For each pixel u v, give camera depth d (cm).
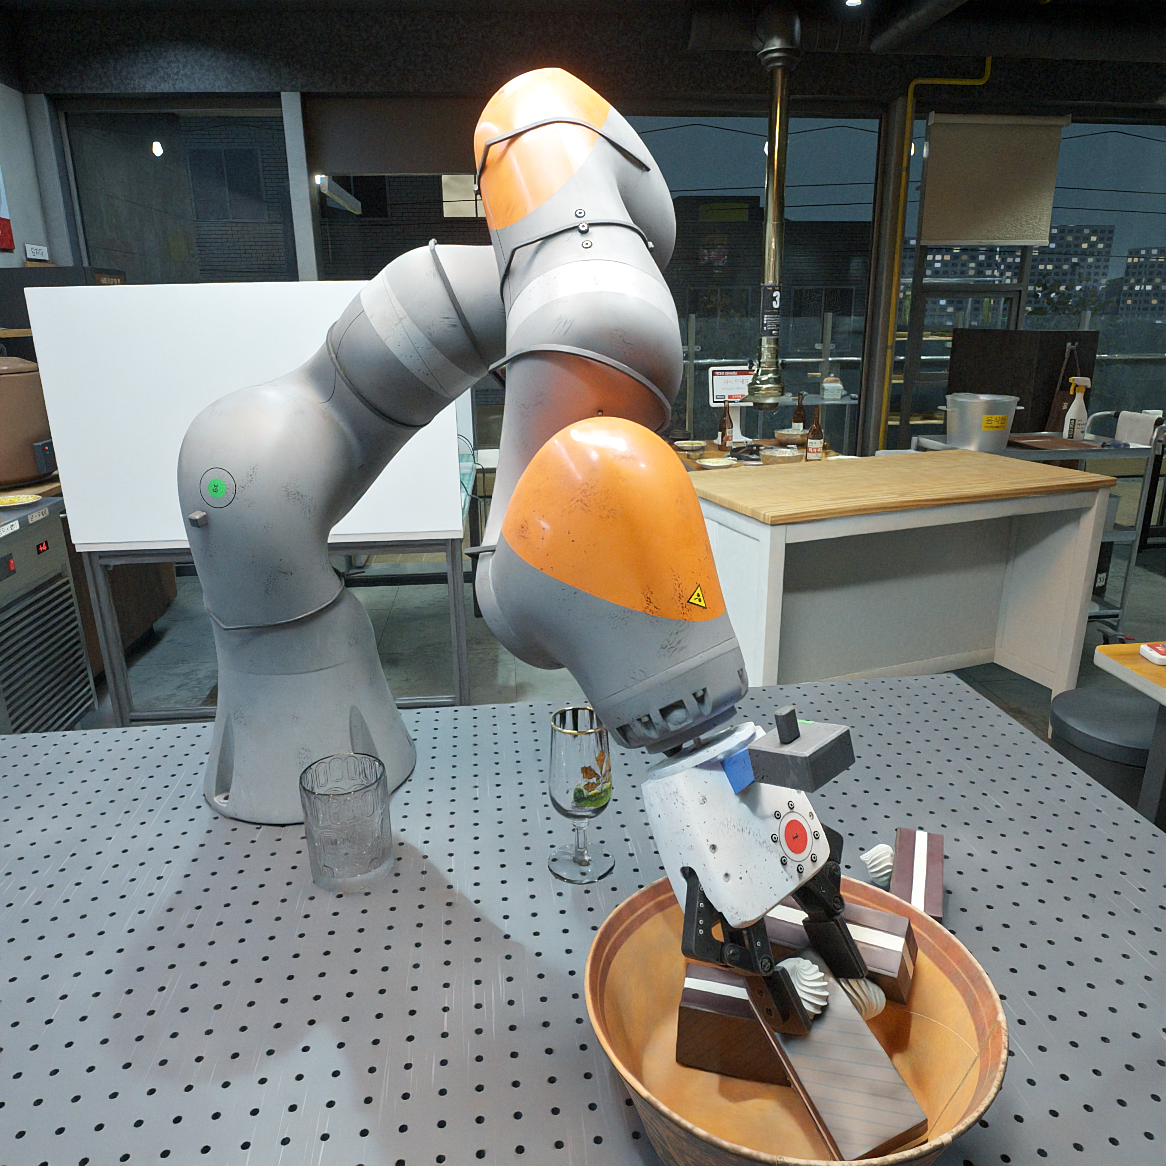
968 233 460.1
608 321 59.1
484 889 79.1
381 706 96.2
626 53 414.1
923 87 431.4
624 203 72.4
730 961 49.0
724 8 368.0
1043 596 281.6
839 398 626.3
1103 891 77.1
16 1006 65.7
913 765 99.4
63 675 274.1
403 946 72.0
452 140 428.7
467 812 91.5
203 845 86.5
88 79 395.1
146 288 226.7
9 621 245.7
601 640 50.7
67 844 86.4
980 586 292.7
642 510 50.1
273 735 89.0
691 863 50.2
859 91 429.2
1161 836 85.0
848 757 47.2
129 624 355.7
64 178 413.8
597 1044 62.0
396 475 247.3
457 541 256.3
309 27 397.8
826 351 678.6
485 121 69.1
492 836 87.2
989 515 244.7
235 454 79.3
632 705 50.8
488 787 96.3
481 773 99.2
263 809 89.2
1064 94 438.8
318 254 436.9
